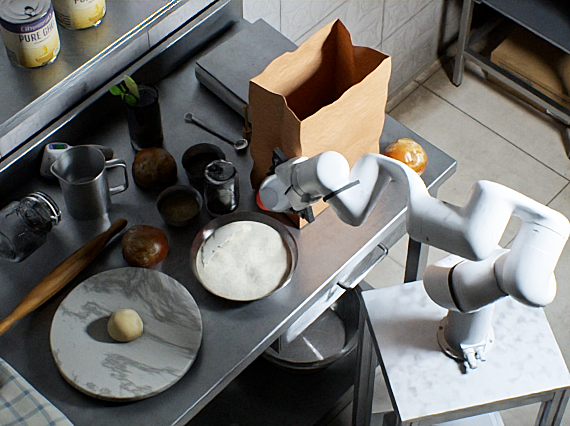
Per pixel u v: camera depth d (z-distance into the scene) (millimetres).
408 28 4042
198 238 2756
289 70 2684
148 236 2724
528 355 2795
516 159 4061
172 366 2564
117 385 2539
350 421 3512
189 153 2899
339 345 3423
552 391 2754
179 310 2643
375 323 2846
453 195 3976
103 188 2776
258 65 3010
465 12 3981
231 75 2992
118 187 2839
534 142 4103
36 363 2611
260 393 3338
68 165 2806
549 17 3872
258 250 2765
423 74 4281
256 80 2606
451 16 4240
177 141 2961
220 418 3295
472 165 4048
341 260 2760
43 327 2662
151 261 2726
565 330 3683
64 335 2608
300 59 2698
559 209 3942
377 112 2726
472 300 2444
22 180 2875
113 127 2987
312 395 3334
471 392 2741
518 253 2290
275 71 2657
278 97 2588
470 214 2273
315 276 2735
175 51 3054
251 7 3272
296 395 3334
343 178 2405
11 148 2841
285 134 2629
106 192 2800
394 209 2842
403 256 3840
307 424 3284
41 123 2873
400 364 2783
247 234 2787
